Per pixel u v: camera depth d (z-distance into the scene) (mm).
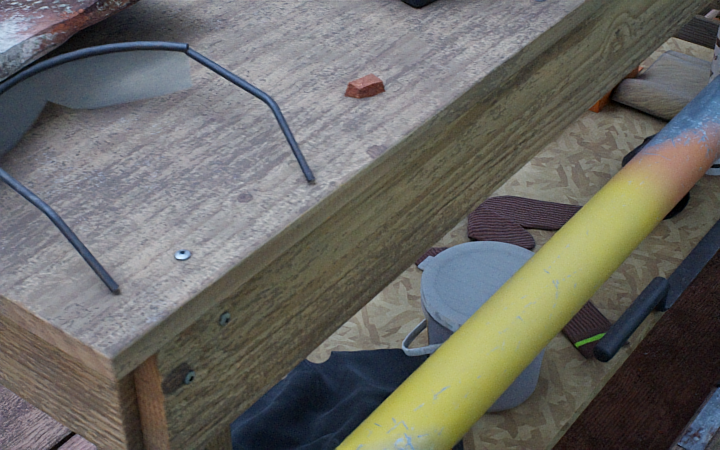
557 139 1776
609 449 1584
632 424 1620
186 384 653
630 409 1642
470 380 732
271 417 1287
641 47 1029
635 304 1406
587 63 946
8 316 611
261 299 683
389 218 772
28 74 700
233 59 792
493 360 747
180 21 835
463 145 821
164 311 592
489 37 816
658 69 1928
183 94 756
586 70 949
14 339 688
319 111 740
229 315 660
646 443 1593
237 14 843
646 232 882
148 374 636
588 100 975
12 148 708
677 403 1651
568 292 805
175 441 664
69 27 727
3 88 686
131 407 658
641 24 1010
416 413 705
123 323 585
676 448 1337
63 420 700
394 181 760
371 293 789
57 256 626
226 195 670
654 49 1057
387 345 1422
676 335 1761
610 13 947
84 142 713
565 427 1327
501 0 859
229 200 666
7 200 666
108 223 649
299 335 733
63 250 630
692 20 2142
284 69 781
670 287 1501
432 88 762
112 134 720
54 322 586
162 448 666
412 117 734
